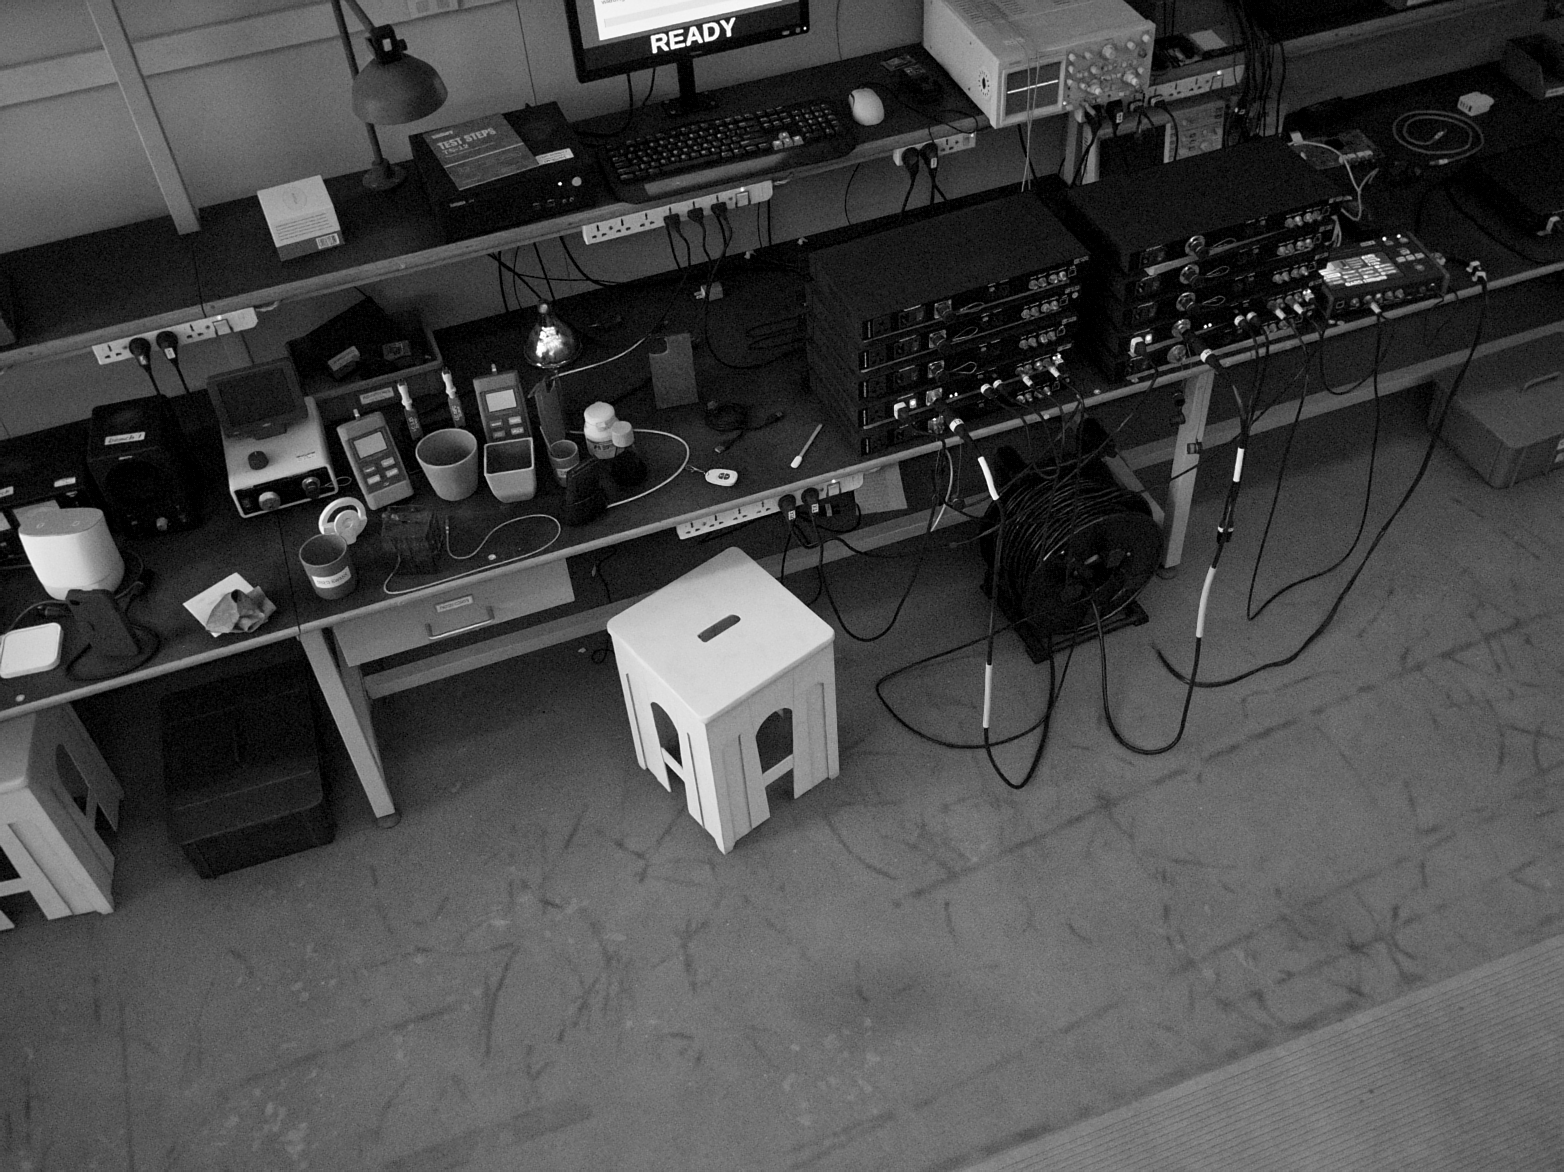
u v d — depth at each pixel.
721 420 2.911
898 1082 2.721
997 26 2.842
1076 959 2.870
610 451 2.837
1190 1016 2.779
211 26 2.635
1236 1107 2.656
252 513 2.777
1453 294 3.064
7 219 2.749
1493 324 4.097
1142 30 2.819
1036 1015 2.796
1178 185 2.840
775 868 3.040
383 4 2.706
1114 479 3.613
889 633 3.451
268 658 3.495
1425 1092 2.657
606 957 2.923
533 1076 2.764
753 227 3.318
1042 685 3.326
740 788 2.976
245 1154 2.691
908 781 3.169
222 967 2.950
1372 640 3.365
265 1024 2.863
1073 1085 2.701
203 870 3.066
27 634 2.601
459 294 3.176
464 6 2.759
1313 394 3.761
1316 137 3.480
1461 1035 2.724
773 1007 2.834
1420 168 3.378
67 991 2.932
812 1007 2.830
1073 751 3.200
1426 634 3.369
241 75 2.721
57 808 2.879
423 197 2.797
